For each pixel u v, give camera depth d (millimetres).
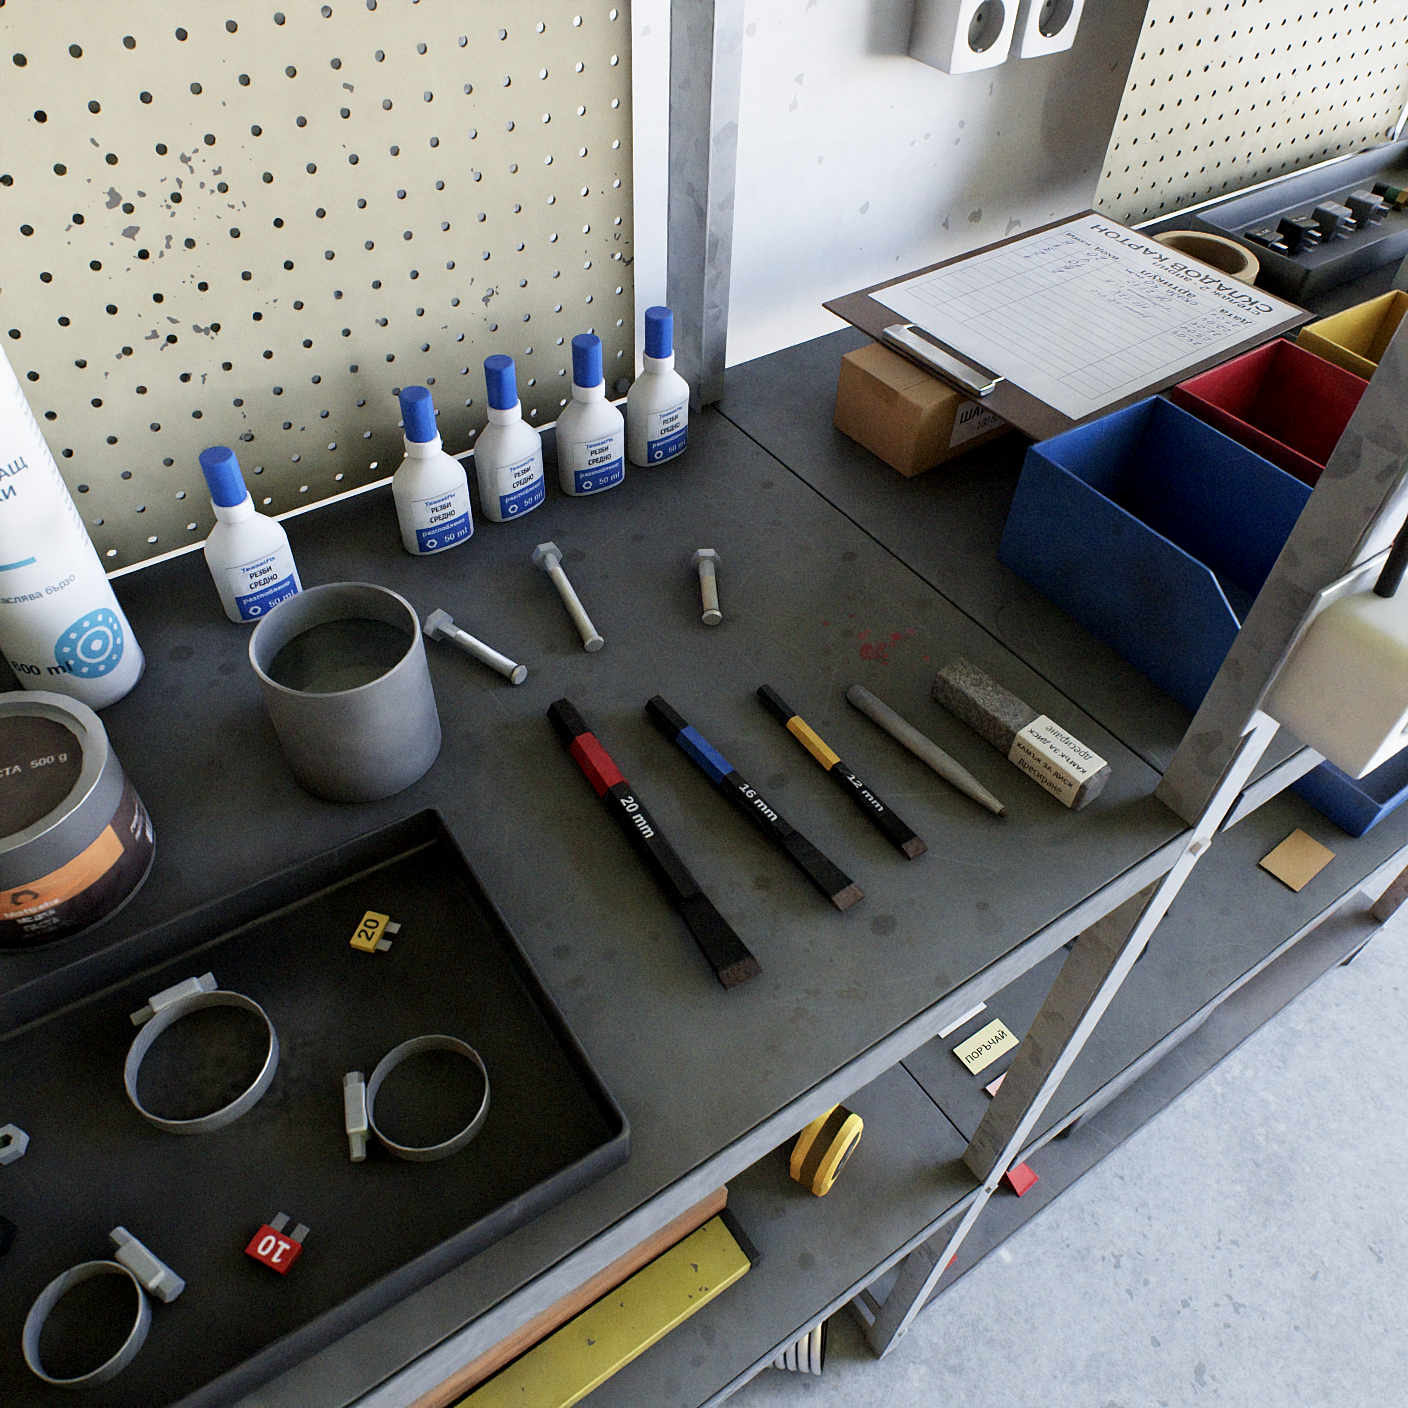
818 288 1028
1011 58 989
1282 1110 1702
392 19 604
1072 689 683
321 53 595
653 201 868
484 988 531
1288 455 709
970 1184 1001
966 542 776
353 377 724
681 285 820
